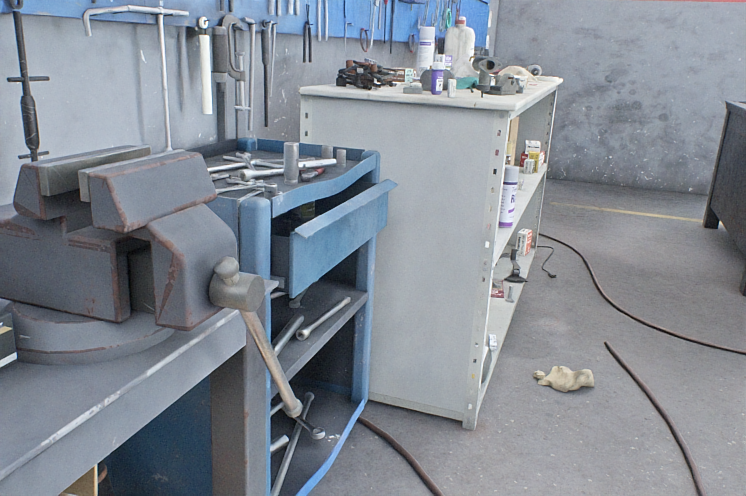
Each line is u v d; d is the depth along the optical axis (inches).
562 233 157.27
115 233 21.24
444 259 69.80
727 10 194.07
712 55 198.42
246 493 30.11
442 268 70.16
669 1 198.29
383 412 76.93
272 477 58.39
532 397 82.03
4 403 18.68
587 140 216.81
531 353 93.93
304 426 64.52
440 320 71.93
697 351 97.51
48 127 45.37
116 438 20.35
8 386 19.56
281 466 58.87
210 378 28.91
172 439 49.50
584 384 83.98
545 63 214.62
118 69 51.04
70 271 21.28
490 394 82.19
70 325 21.26
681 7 197.68
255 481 30.72
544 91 90.18
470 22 165.23
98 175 18.90
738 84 198.25
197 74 60.98
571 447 72.11
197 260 20.46
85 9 44.22
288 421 67.00
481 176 66.00
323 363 72.39
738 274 133.71
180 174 21.81
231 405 28.92
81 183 19.14
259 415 30.08
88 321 21.46
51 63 44.86
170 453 49.97
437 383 74.23
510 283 116.05
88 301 21.38
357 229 55.28
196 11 55.92
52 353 20.75
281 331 54.35
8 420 17.89
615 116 211.97
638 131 210.92
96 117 49.53
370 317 67.84
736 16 193.74
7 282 22.38
